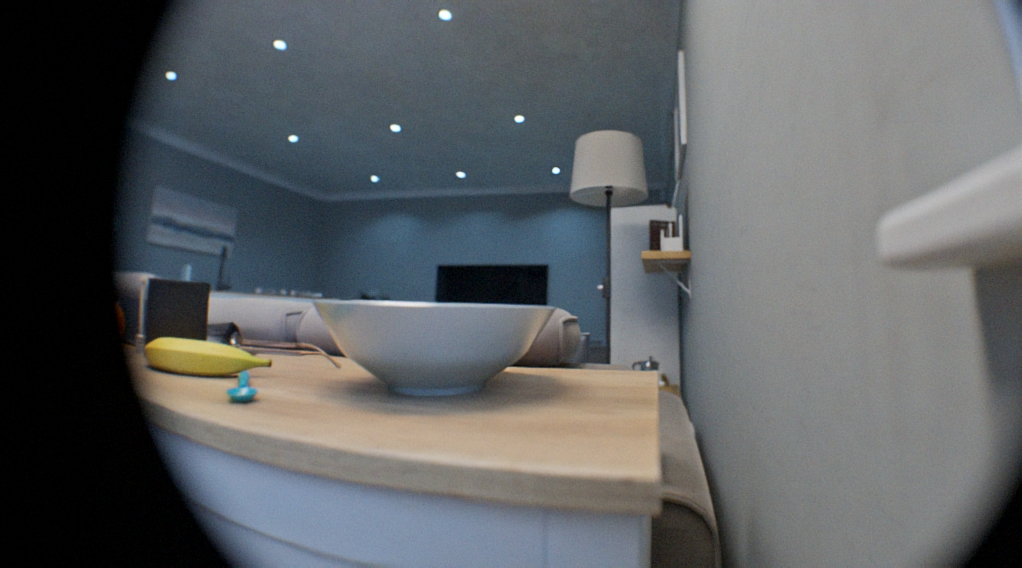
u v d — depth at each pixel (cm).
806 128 38.0
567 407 38.6
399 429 29.5
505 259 523.2
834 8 30.2
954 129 17.8
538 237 521.9
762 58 52.7
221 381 40.5
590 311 497.7
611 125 358.7
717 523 93.7
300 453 25.2
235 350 44.1
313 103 314.0
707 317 117.1
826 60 32.6
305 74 272.4
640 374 59.7
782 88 44.9
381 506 25.1
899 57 22.0
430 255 538.3
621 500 22.2
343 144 398.2
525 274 509.2
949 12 17.2
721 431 91.5
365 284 544.8
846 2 28.1
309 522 25.6
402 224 551.3
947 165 18.4
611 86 296.3
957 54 17.0
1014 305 14.2
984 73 15.4
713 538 60.8
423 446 26.1
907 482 21.0
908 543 20.0
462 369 40.3
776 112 47.6
